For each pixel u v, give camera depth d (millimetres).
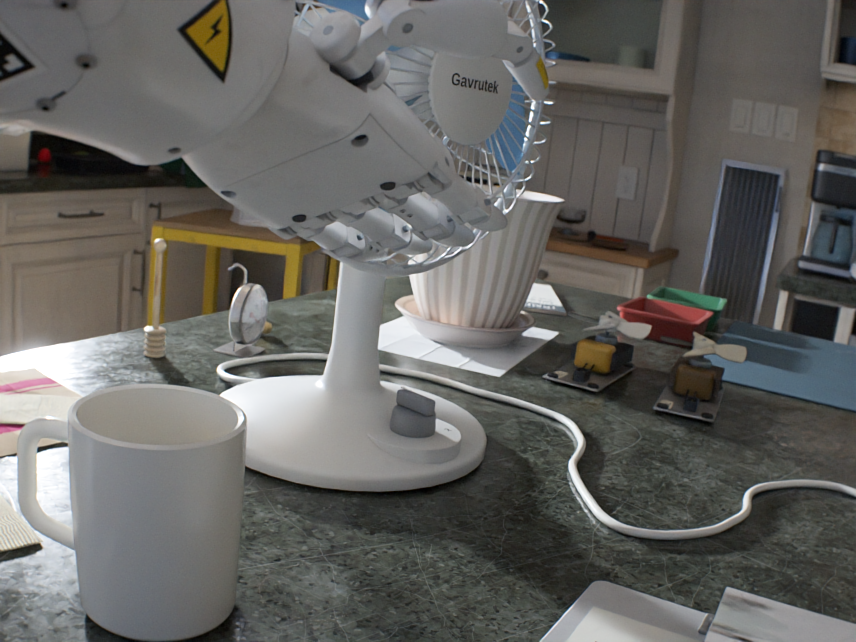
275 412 583
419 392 682
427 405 565
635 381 878
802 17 2498
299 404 590
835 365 1062
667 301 1204
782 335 1225
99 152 3186
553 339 1025
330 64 267
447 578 440
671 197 2708
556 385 829
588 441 679
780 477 638
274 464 532
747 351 1080
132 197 2638
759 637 376
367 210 338
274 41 225
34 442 365
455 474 565
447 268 903
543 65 311
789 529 540
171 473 323
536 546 488
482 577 445
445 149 326
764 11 2555
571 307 1245
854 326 2019
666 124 2523
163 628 340
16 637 327
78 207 2452
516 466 609
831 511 576
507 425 696
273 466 532
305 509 500
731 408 818
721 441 713
